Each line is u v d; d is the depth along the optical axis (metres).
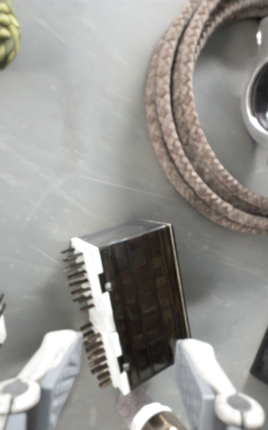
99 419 0.205
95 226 0.192
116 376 0.172
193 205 0.214
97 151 0.188
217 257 0.253
